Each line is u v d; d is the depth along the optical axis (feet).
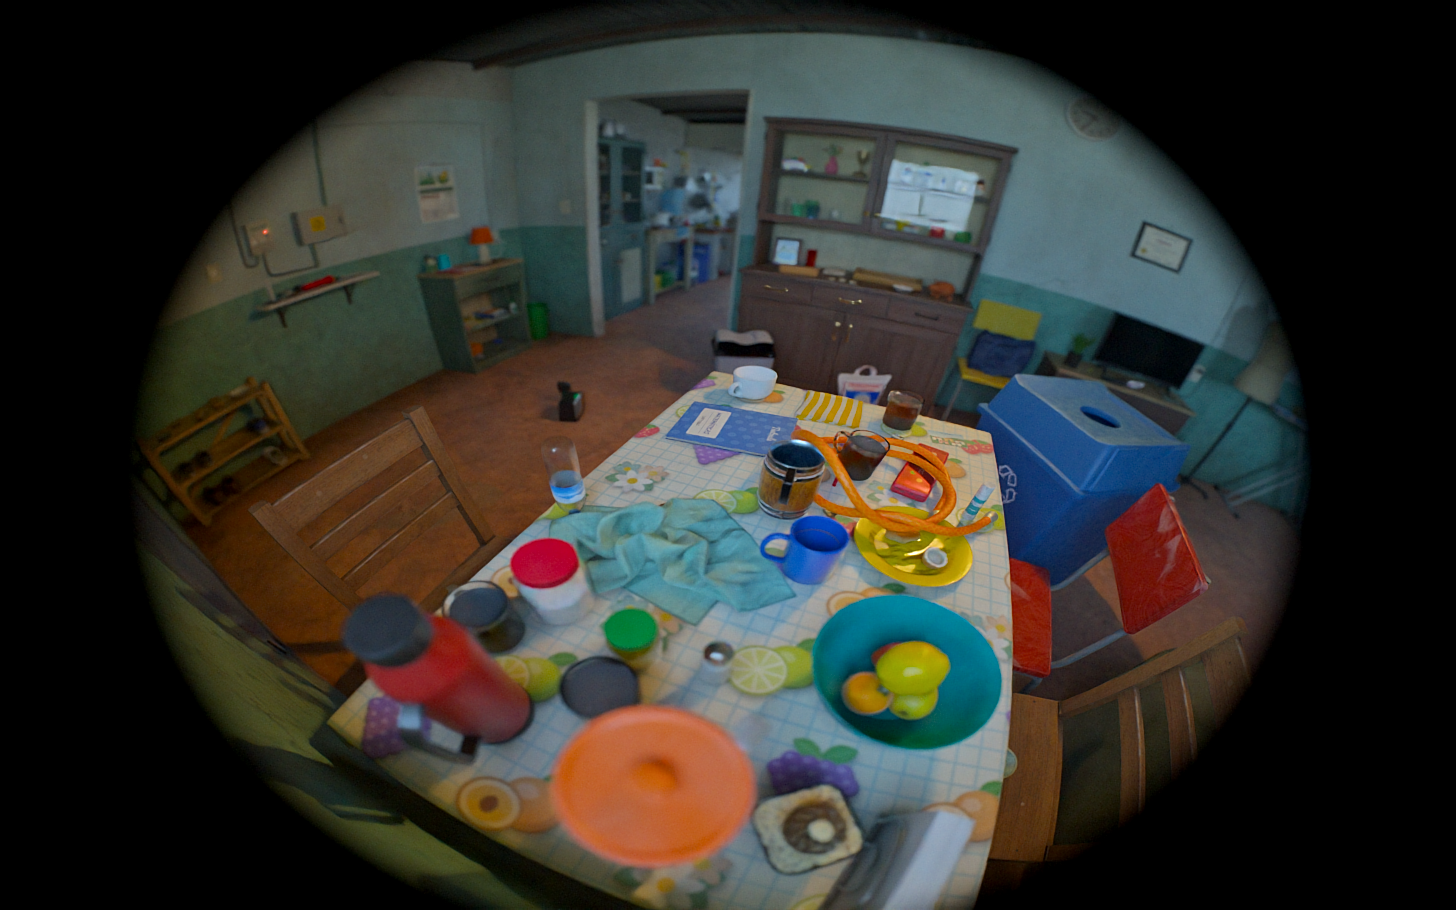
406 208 6.668
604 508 2.450
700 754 0.826
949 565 2.176
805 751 1.409
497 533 5.316
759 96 6.021
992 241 6.511
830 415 3.455
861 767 1.350
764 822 1.019
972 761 1.340
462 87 5.903
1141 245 5.321
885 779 1.305
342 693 3.272
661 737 0.854
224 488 5.195
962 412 8.899
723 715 1.526
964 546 2.272
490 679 1.133
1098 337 6.782
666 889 0.953
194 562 3.085
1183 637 4.135
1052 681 3.843
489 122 7.044
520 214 9.306
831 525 2.075
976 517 2.557
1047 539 3.708
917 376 7.541
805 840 0.895
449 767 1.225
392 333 7.793
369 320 7.174
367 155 5.300
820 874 1.007
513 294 9.442
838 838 0.901
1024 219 6.005
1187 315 5.675
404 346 8.193
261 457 5.941
